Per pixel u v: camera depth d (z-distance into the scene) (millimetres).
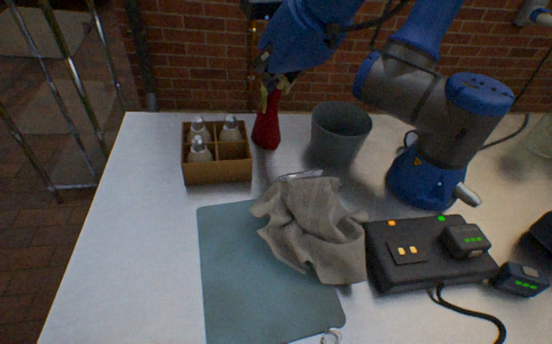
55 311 358
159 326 358
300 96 2147
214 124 565
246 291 394
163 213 467
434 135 476
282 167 569
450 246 426
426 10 464
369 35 1916
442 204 526
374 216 512
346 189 549
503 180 619
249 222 469
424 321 399
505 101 415
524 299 439
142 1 1601
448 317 407
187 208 479
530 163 669
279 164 574
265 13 403
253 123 654
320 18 339
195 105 2068
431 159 496
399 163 571
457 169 495
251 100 2078
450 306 413
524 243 511
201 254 422
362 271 393
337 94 2184
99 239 425
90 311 361
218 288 392
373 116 730
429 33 467
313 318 380
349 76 2097
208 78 1947
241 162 500
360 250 398
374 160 615
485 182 608
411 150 533
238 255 428
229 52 1852
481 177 617
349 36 1900
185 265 413
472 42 2068
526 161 673
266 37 396
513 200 581
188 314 370
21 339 1056
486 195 582
